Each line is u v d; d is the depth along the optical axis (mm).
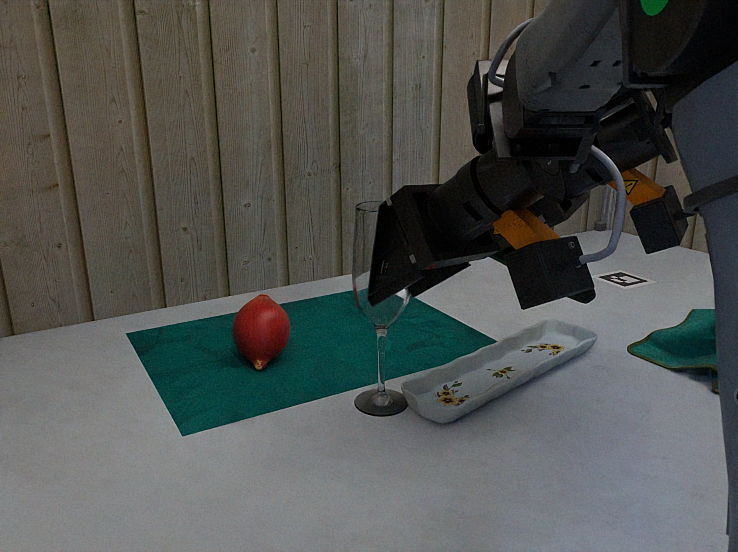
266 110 967
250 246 1013
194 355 807
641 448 609
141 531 501
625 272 1129
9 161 813
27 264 855
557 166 513
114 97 855
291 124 994
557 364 768
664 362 781
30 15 783
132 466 583
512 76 457
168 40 871
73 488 553
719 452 603
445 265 569
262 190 998
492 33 1143
